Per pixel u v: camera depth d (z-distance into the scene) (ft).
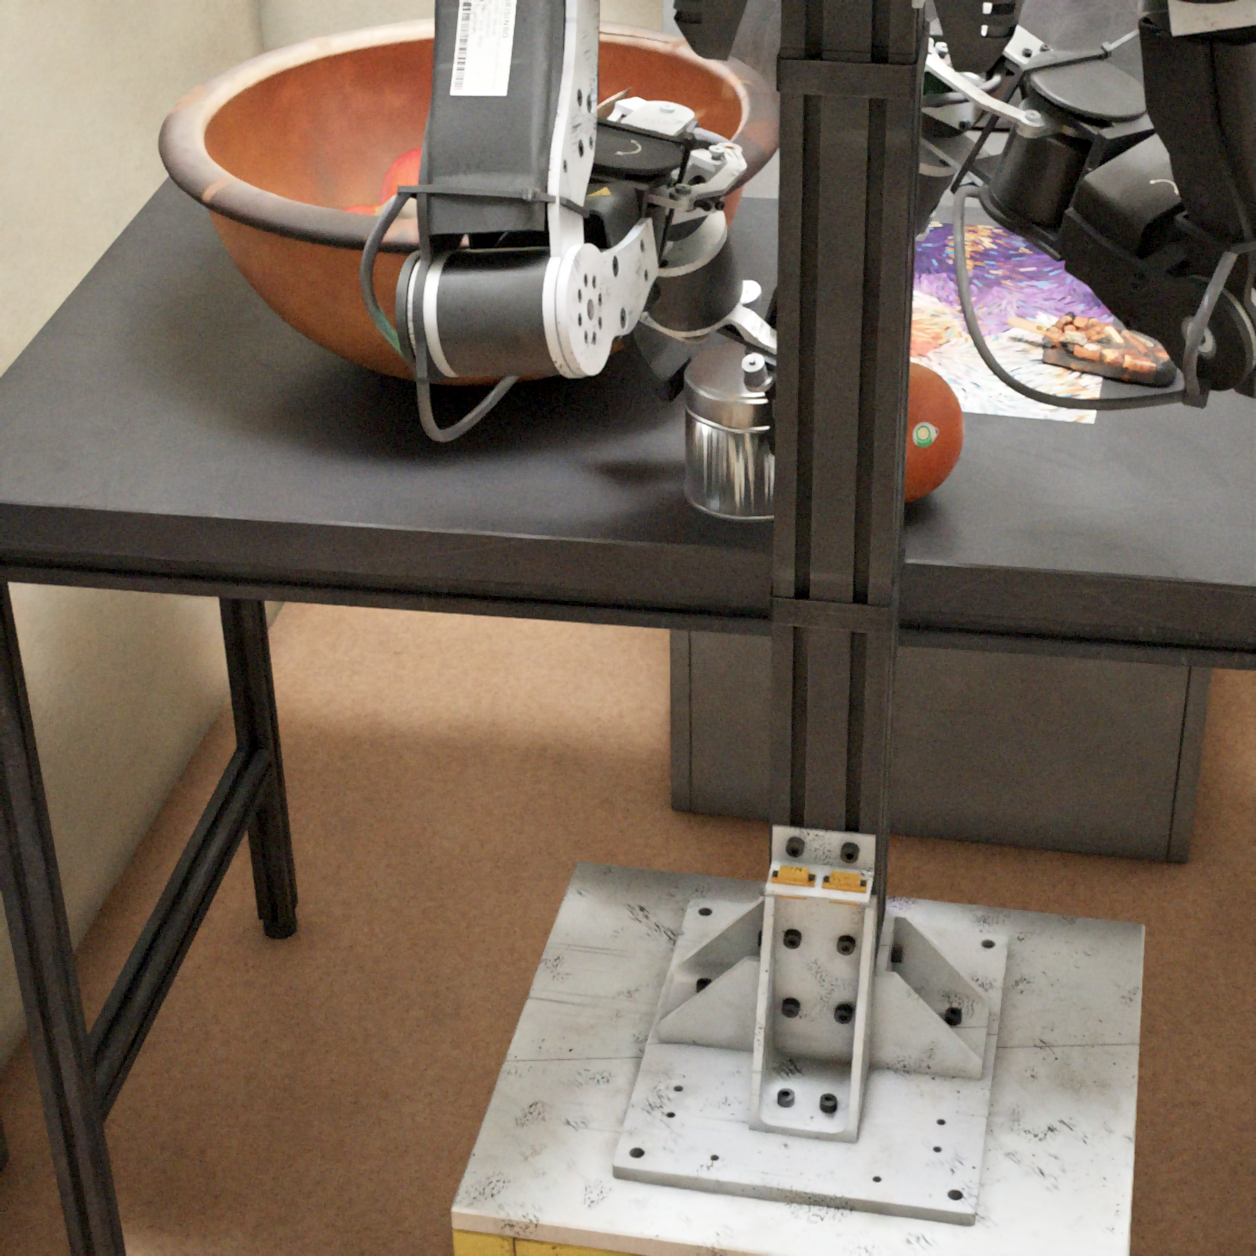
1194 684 7.454
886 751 4.425
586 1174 4.550
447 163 3.614
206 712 8.504
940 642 4.814
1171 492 4.894
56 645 7.205
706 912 5.154
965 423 5.156
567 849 7.931
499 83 3.596
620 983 4.999
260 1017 7.276
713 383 4.734
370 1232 6.547
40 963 5.680
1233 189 3.704
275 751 7.277
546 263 3.597
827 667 4.276
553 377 5.372
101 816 7.659
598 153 3.962
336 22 8.366
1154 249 3.961
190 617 8.268
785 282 3.914
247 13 8.285
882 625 4.202
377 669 8.840
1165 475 4.953
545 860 7.885
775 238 5.979
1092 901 7.659
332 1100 6.974
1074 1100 4.689
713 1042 4.778
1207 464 4.988
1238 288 3.802
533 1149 4.607
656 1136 4.583
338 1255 6.481
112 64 7.226
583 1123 4.662
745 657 7.722
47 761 7.216
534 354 3.615
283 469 5.043
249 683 7.112
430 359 3.667
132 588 5.056
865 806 4.414
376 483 4.986
